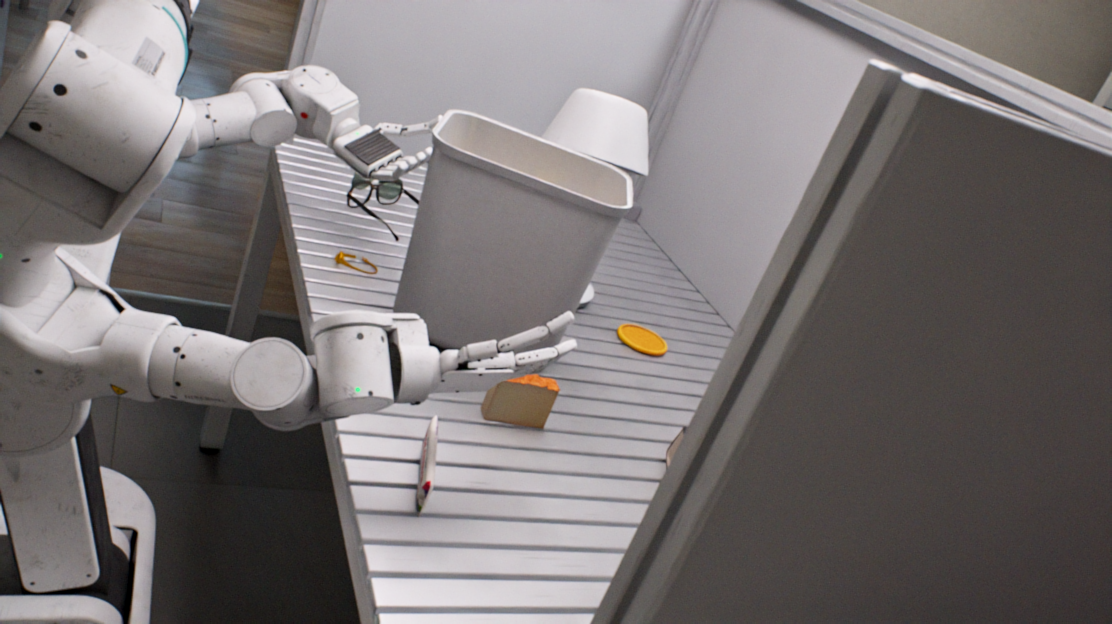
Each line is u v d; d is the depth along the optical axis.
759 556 0.514
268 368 0.971
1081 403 0.541
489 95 2.081
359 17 1.906
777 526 0.506
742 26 2.012
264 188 1.968
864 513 0.526
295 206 1.658
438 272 1.336
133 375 0.966
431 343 1.406
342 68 1.947
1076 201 0.454
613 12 2.076
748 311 0.478
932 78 1.521
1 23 3.269
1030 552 0.606
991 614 0.631
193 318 2.730
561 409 1.371
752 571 0.519
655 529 0.523
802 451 0.481
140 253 2.940
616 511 1.198
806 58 1.809
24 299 0.943
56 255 0.999
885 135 0.412
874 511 0.528
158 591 1.855
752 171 1.906
